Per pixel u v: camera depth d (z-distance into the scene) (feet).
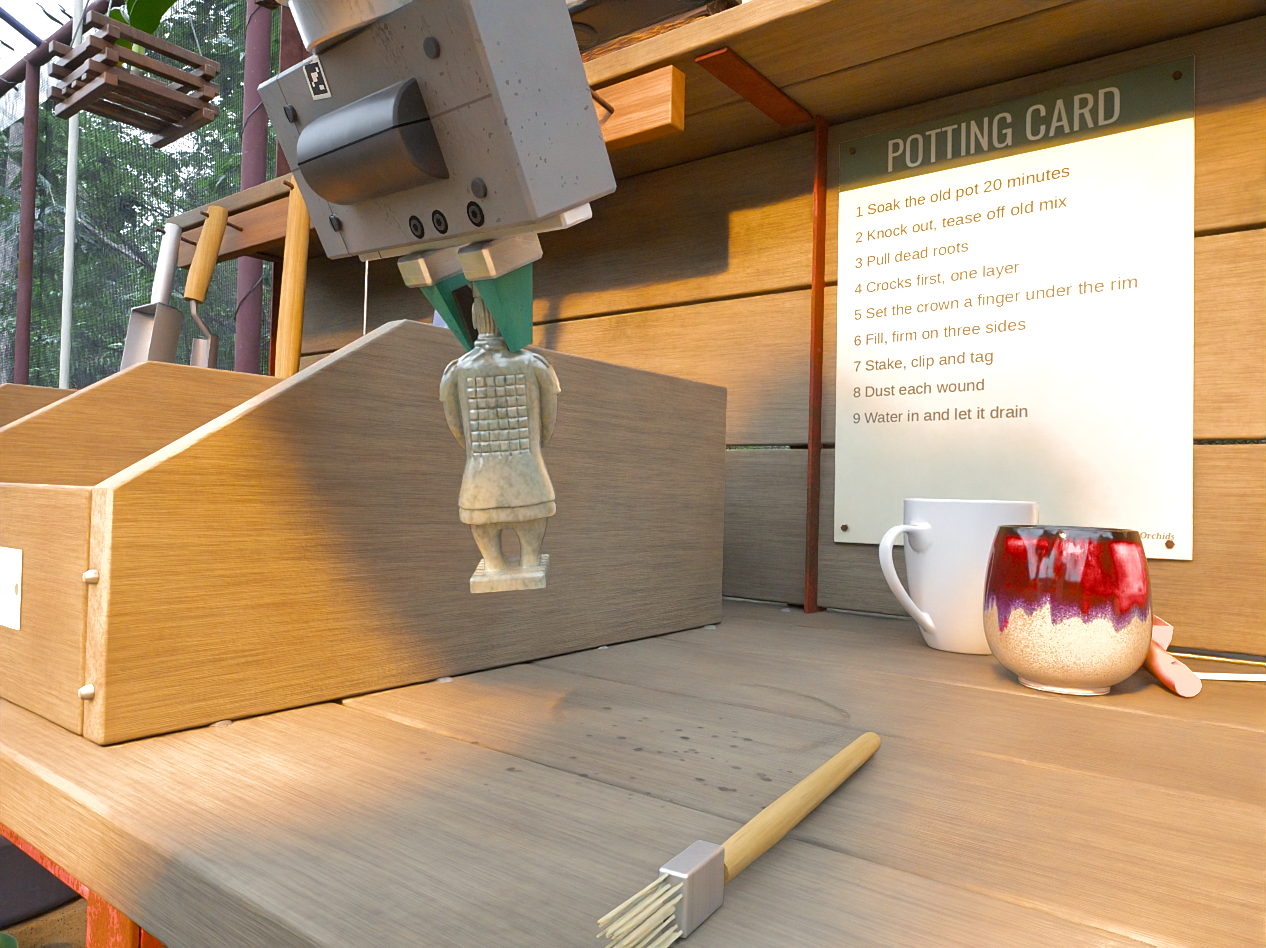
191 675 1.177
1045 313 2.190
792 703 1.425
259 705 1.255
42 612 1.218
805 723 1.300
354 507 1.378
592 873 0.773
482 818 0.895
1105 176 2.116
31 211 7.740
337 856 0.795
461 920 0.684
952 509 1.886
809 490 2.525
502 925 0.677
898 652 1.921
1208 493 1.979
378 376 1.411
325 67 0.970
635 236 3.025
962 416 2.308
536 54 0.843
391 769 1.041
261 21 5.311
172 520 1.155
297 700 1.303
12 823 1.052
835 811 0.941
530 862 0.793
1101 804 0.984
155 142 3.518
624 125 2.318
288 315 3.033
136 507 1.119
